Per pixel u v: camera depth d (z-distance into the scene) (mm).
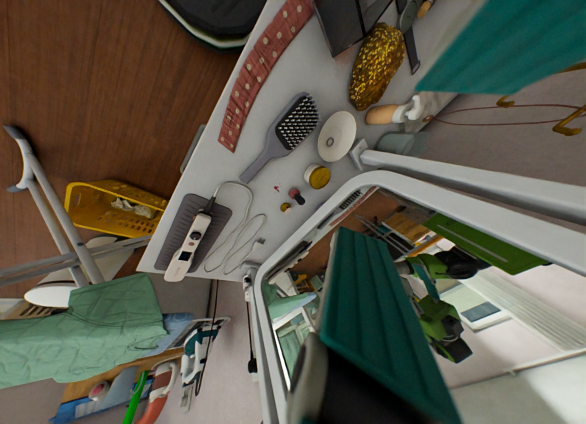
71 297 348
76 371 462
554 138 238
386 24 221
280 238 510
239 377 532
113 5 501
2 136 604
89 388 641
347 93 279
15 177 691
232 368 579
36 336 302
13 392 869
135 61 589
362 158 354
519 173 250
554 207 144
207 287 1090
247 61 209
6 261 914
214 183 310
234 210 371
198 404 645
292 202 417
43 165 695
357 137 348
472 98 348
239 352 587
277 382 273
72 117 630
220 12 442
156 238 352
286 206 408
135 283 454
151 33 559
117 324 382
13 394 866
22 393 883
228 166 297
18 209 770
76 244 519
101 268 865
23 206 769
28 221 817
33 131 621
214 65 662
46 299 724
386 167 308
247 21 469
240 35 492
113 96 628
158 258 391
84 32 516
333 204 334
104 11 503
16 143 627
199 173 288
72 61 545
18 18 466
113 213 891
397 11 227
